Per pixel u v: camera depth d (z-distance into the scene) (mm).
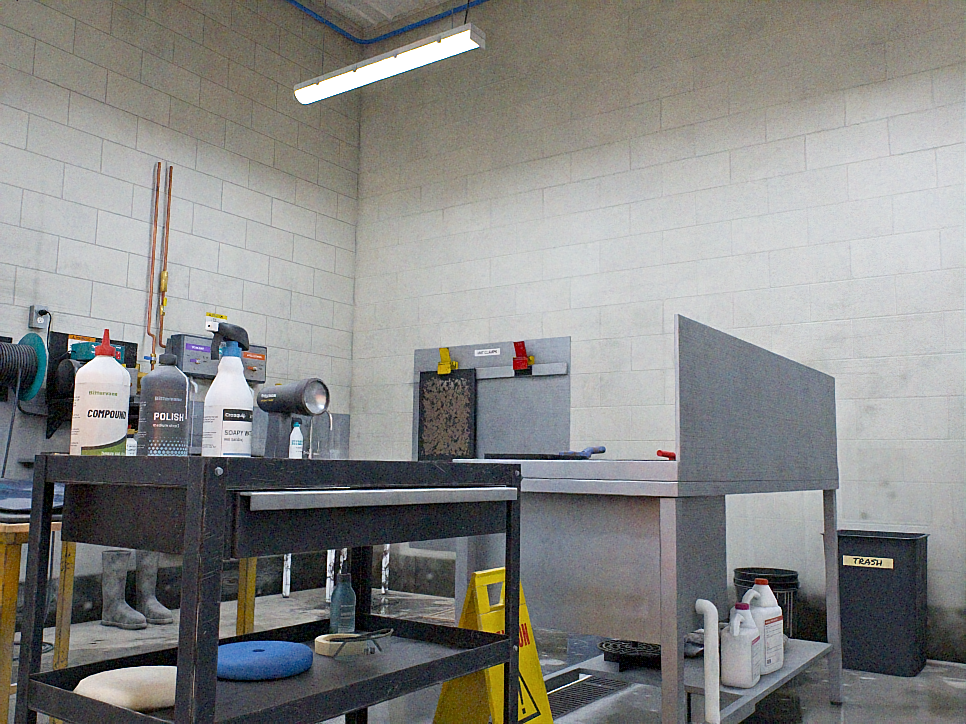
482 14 5874
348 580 1858
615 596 2079
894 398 4110
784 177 4535
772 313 4494
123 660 1481
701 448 2068
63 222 4495
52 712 1274
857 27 4399
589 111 5287
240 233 5458
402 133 6192
